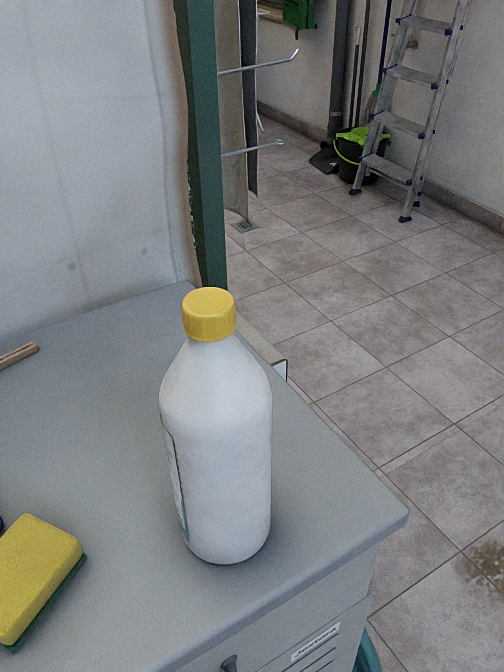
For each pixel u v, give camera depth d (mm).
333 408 1925
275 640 568
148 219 865
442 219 2975
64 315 863
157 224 881
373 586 1436
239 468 411
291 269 2610
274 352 1143
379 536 531
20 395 667
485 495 1644
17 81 657
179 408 384
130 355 721
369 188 3281
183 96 768
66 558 471
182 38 780
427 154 2799
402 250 2731
